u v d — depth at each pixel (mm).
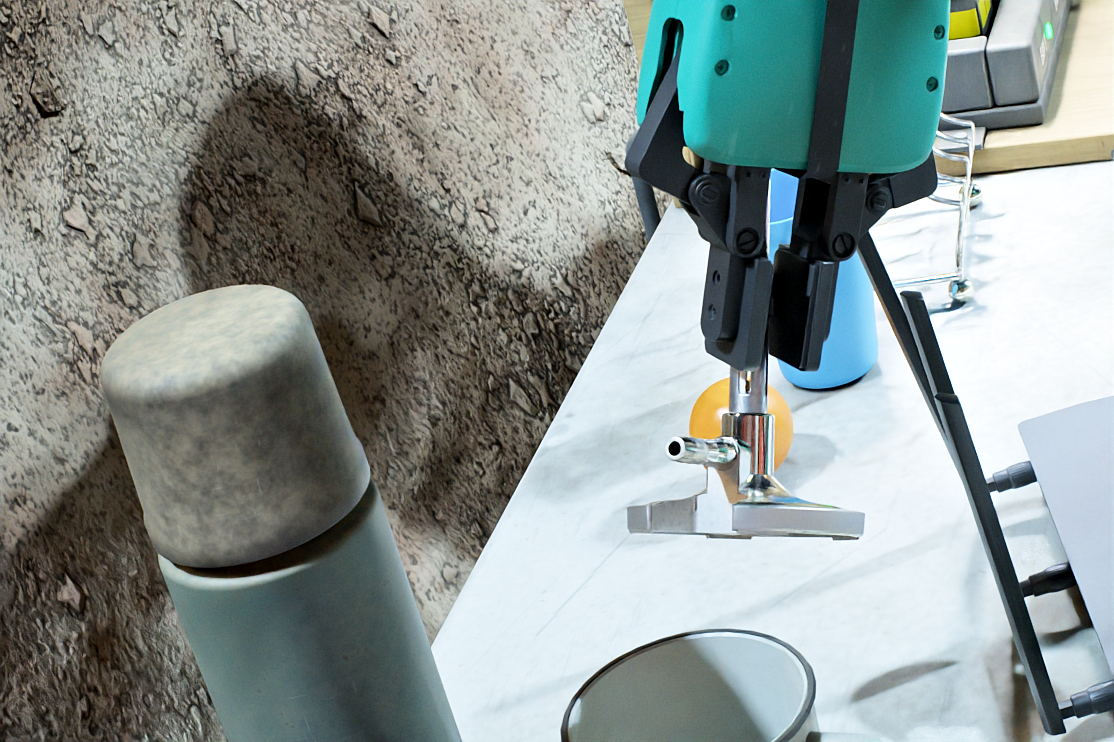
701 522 817
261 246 2063
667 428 1160
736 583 1019
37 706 1531
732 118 773
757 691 841
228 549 721
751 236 798
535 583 1061
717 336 809
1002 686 904
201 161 2046
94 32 1975
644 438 1157
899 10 785
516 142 2426
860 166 800
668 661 843
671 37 802
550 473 1149
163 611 1696
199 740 1645
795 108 780
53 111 1878
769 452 823
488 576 1077
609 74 2622
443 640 1038
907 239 1283
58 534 1647
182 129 2053
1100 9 1471
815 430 1121
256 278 2042
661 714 850
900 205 826
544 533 1099
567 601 1040
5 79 1821
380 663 754
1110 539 912
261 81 2168
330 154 2188
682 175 788
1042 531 993
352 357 2095
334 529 739
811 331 814
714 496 815
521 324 2300
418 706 770
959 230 1215
